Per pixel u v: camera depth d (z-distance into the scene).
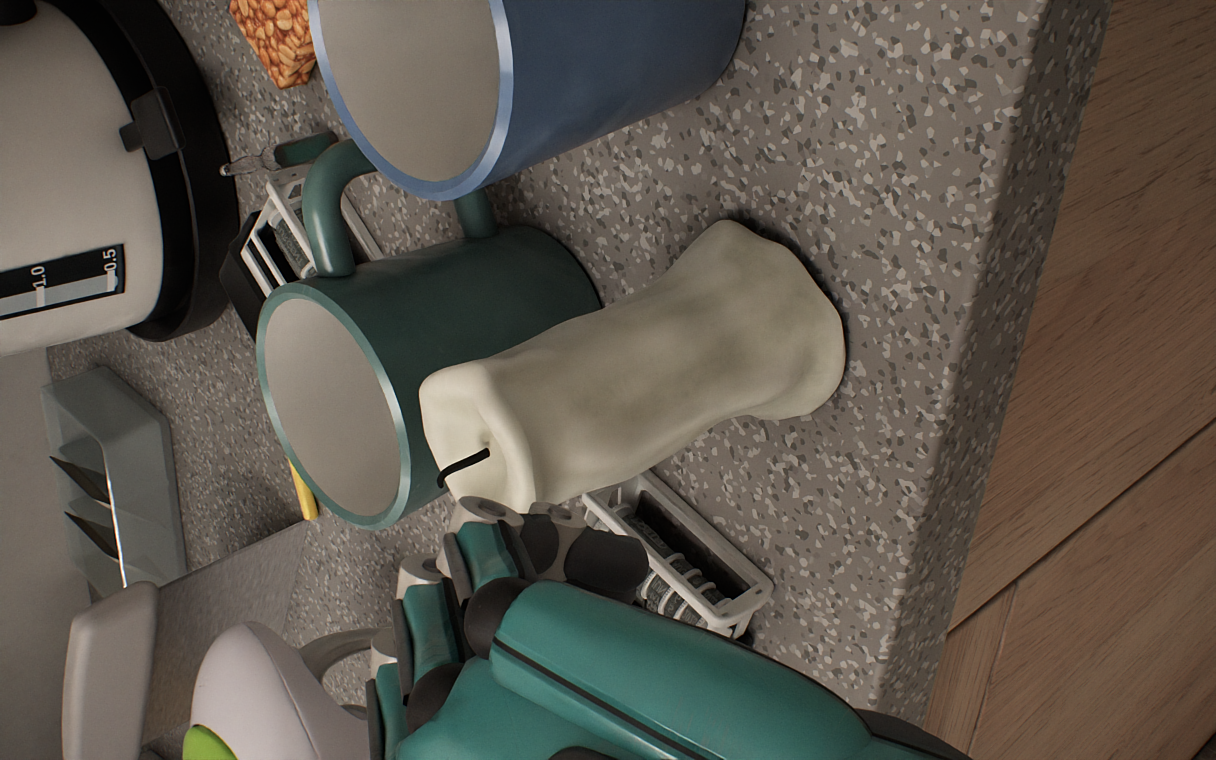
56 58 0.584
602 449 0.337
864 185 0.365
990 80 0.328
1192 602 0.882
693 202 0.413
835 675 0.439
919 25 0.337
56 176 0.573
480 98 0.386
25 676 0.977
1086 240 0.498
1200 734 1.114
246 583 0.679
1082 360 0.548
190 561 0.811
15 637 0.957
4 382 0.867
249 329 0.582
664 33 0.349
